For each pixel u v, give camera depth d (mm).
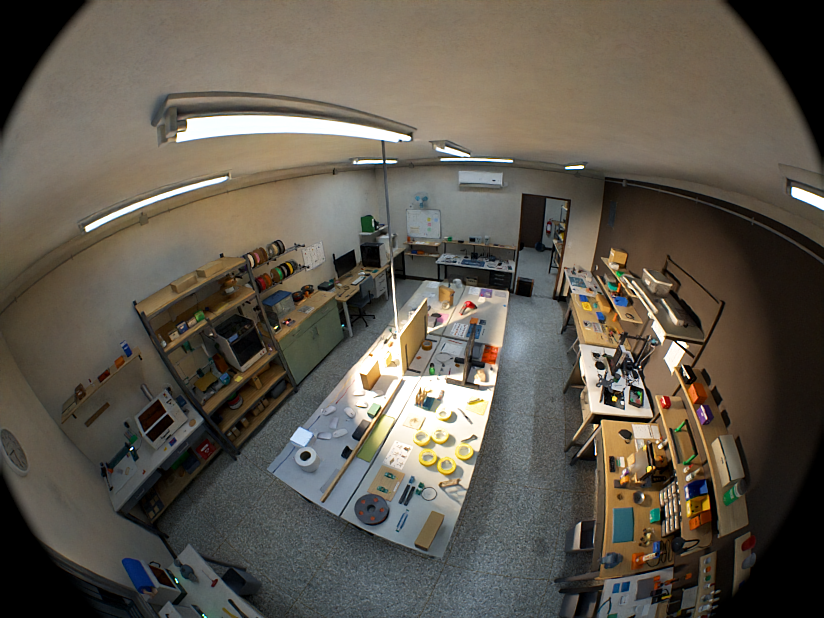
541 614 656
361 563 1283
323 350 3505
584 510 1398
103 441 927
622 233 2694
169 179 931
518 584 977
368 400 1994
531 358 3349
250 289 2314
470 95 595
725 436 435
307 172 3310
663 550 421
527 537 1346
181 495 1463
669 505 632
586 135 873
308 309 3186
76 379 781
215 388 2023
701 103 139
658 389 1460
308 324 3147
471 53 317
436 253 5372
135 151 344
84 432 736
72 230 548
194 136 356
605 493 1048
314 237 3769
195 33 106
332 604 909
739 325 589
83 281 892
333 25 204
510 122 927
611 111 448
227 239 2387
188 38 107
